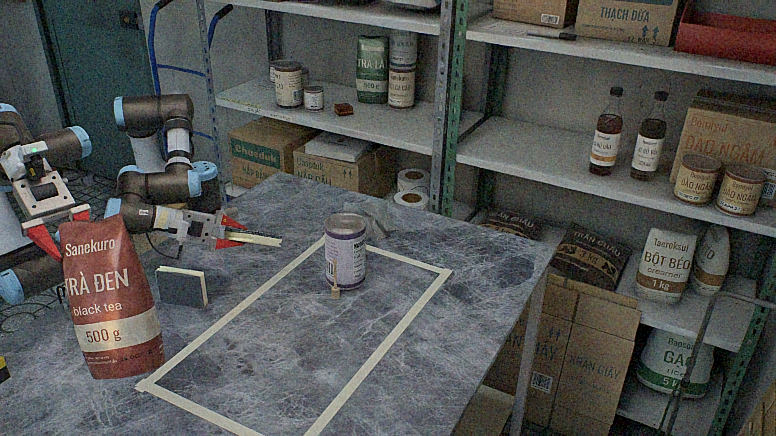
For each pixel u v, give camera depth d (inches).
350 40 102.30
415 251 68.45
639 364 89.35
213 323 57.09
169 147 58.42
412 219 74.55
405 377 51.72
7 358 52.51
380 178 101.15
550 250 69.30
